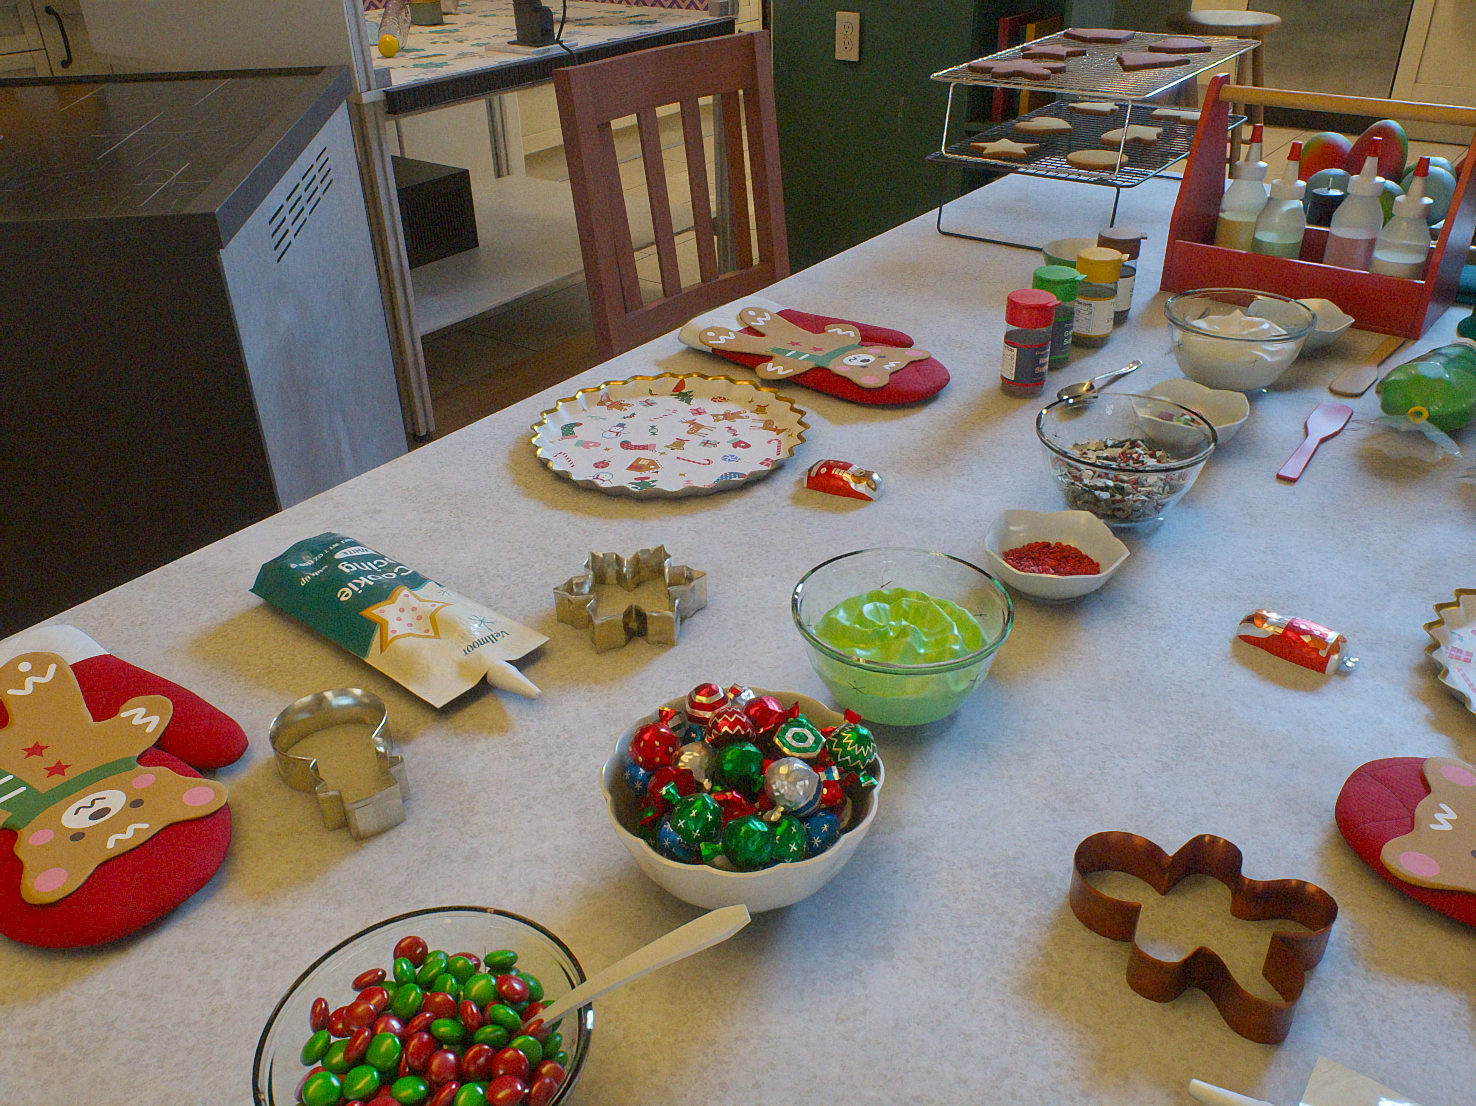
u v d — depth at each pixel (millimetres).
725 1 3167
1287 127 5253
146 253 1303
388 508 928
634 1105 493
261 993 545
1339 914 568
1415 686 712
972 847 610
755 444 1006
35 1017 537
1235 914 567
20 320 1324
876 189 3358
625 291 1809
